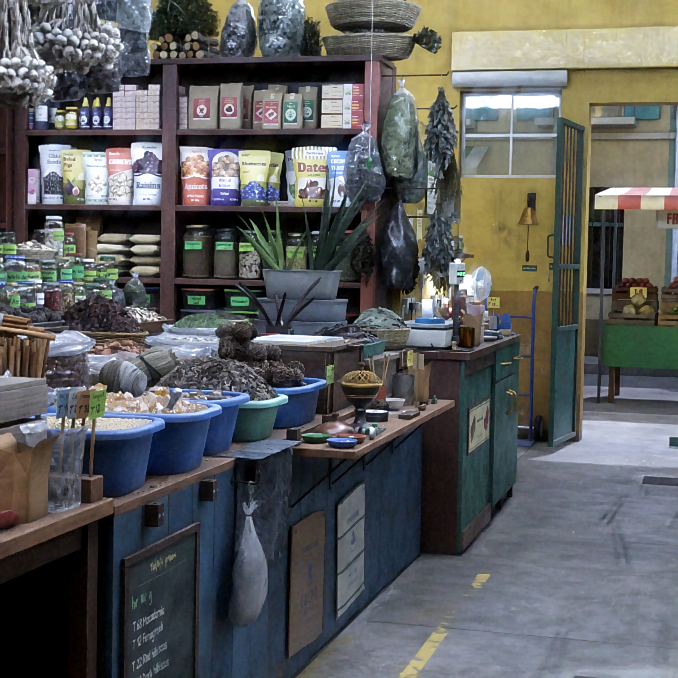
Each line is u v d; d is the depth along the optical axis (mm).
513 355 7612
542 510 7483
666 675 4536
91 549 3002
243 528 3881
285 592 4314
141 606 3202
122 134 7503
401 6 7129
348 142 7484
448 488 6303
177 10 7465
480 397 6702
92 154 7603
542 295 10394
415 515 6183
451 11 10470
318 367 4908
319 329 5639
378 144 7176
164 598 3336
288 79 7554
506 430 7447
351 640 4871
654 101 10115
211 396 3881
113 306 5061
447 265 7110
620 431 11060
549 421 9669
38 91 4384
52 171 7669
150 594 3251
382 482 5540
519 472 8811
